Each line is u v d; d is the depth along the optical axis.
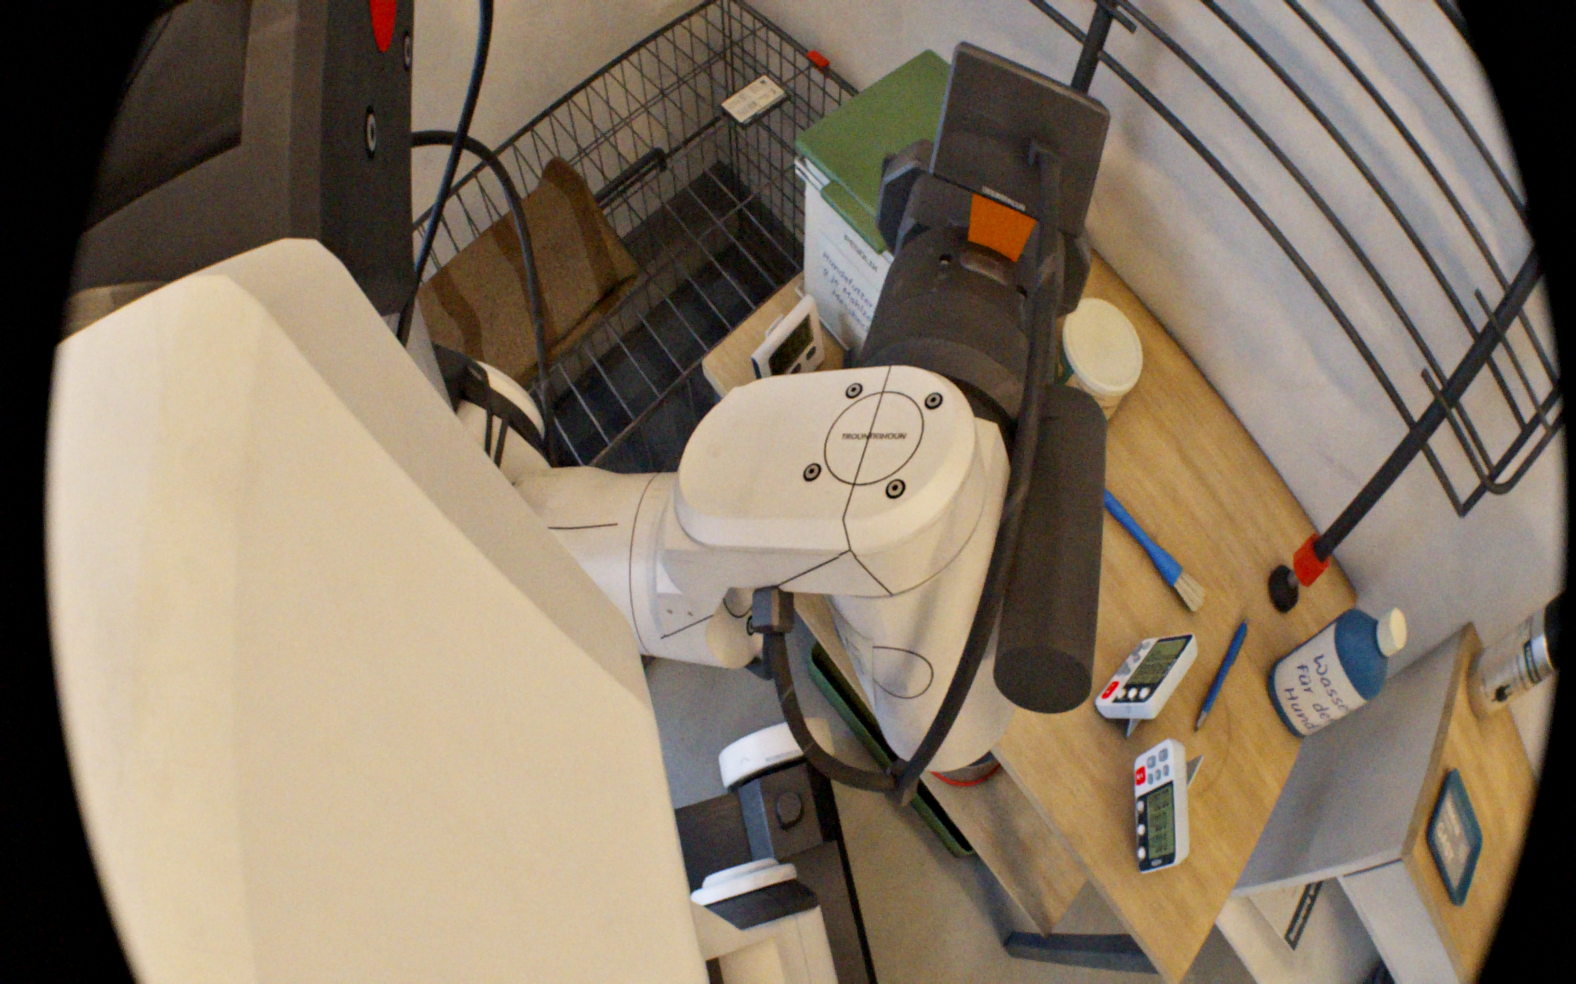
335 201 0.101
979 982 1.172
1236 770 0.658
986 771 1.076
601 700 0.073
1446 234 0.419
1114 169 0.789
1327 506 0.728
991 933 1.204
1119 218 0.826
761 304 0.916
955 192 0.344
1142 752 0.669
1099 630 0.713
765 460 0.239
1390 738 0.631
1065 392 0.263
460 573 0.062
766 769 1.135
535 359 0.869
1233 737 0.670
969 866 1.248
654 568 0.275
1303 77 0.496
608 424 1.508
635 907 0.066
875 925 1.212
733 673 1.366
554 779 0.063
